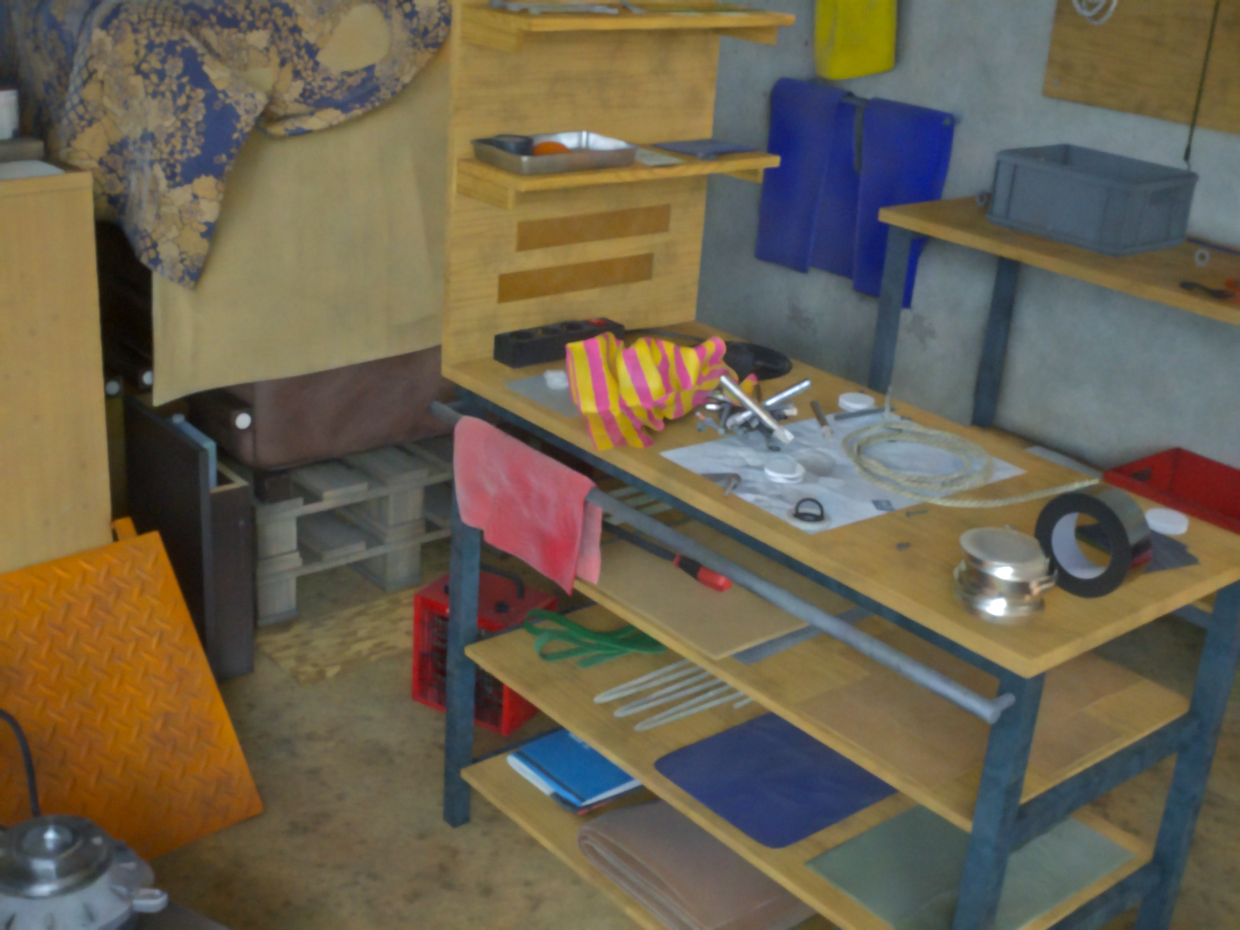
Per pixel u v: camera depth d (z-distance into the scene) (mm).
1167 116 3566
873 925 1930
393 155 3045
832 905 1962
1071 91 3750
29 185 2388
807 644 2109
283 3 2791
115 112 2697
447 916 2437
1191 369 3661
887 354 3728
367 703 3015
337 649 3172
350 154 2987
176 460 2926
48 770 2457
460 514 2341
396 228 3090
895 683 2018
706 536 2414
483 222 2315
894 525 1909
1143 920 2133
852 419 2260
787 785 2208
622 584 2237
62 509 2611
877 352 3738
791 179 4380
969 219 3571
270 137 2871
